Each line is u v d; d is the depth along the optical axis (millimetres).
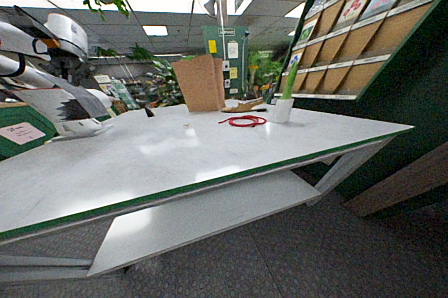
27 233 178
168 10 2344
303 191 593
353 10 435
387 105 474
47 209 165
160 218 528
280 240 572
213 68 604
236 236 602
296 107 862
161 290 459
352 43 449
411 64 393
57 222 158
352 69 451
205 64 588
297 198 561
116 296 455
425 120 408
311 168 914
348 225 605
